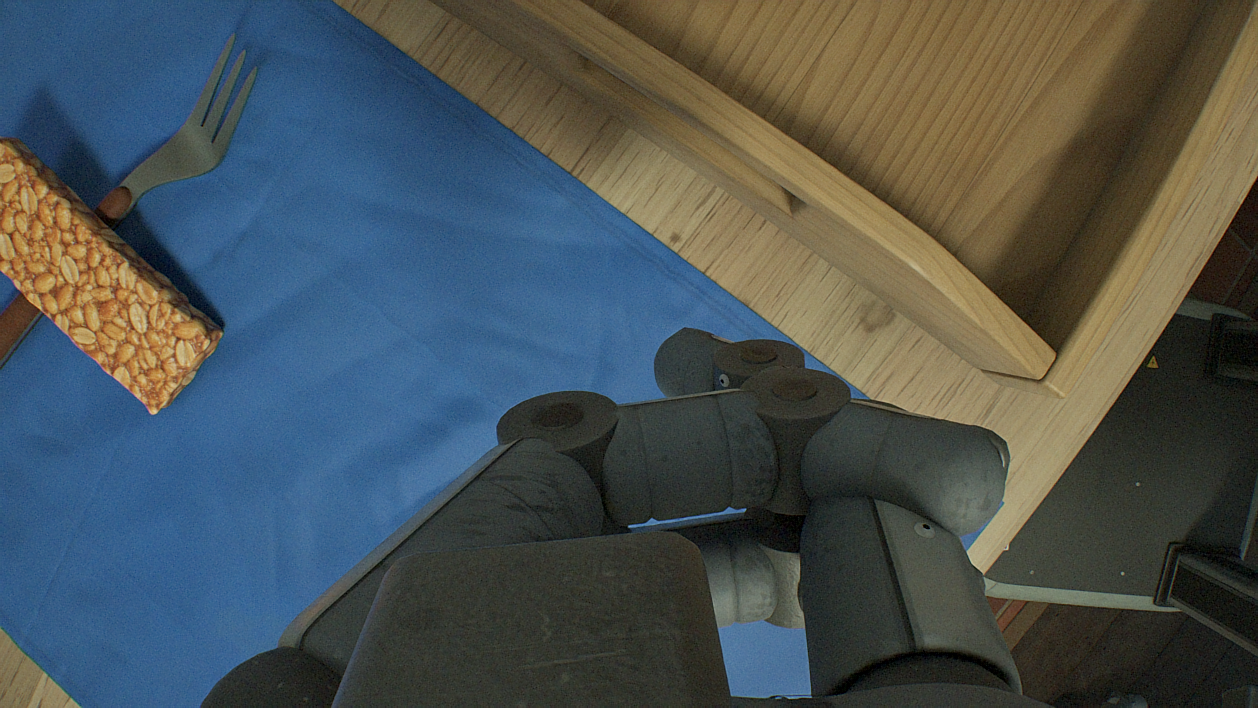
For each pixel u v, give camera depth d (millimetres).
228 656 253
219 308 245
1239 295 1103
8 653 260
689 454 88
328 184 241
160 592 253
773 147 174
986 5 220
